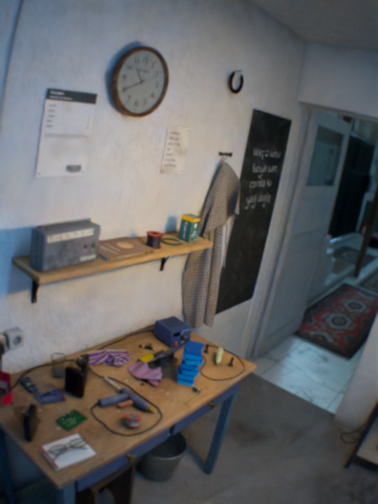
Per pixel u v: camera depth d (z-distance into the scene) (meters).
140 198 1.722
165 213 1.880
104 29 1.280
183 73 1.660
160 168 1.755
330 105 2.382
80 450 1.152
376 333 2.384
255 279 2.816
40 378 1.467
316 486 2.003
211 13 1.651
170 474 1.938
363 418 2.477
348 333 4.036
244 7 1.808
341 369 3.339
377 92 2.173
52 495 1.682
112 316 1.824
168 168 1.788
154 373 1.608
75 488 1.128
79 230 1.318
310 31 2.117
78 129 1.358
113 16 1.284
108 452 1.182
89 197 1.509
